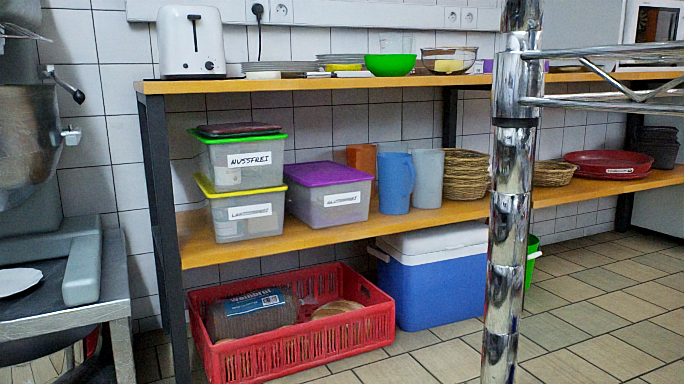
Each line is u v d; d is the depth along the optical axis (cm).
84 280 103.6
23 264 128.7
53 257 131.4
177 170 164.8
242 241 134.7
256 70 142.7
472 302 174.9
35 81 125.4
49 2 140.0
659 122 246.5
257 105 171.9
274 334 139.3
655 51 21.7
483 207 164.3
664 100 243.1
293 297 170.0
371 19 178.1
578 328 169.1
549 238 250.6
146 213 163.3
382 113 194.0
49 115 105.2
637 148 223.5
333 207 148.8
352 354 153.1
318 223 145.5
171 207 118.7
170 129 161.2
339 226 146.5
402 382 140.9
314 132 183.2
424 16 187.3
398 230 148.3
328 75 131.7
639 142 224.0
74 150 150.4
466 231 168.2
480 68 163.4
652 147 220.0
